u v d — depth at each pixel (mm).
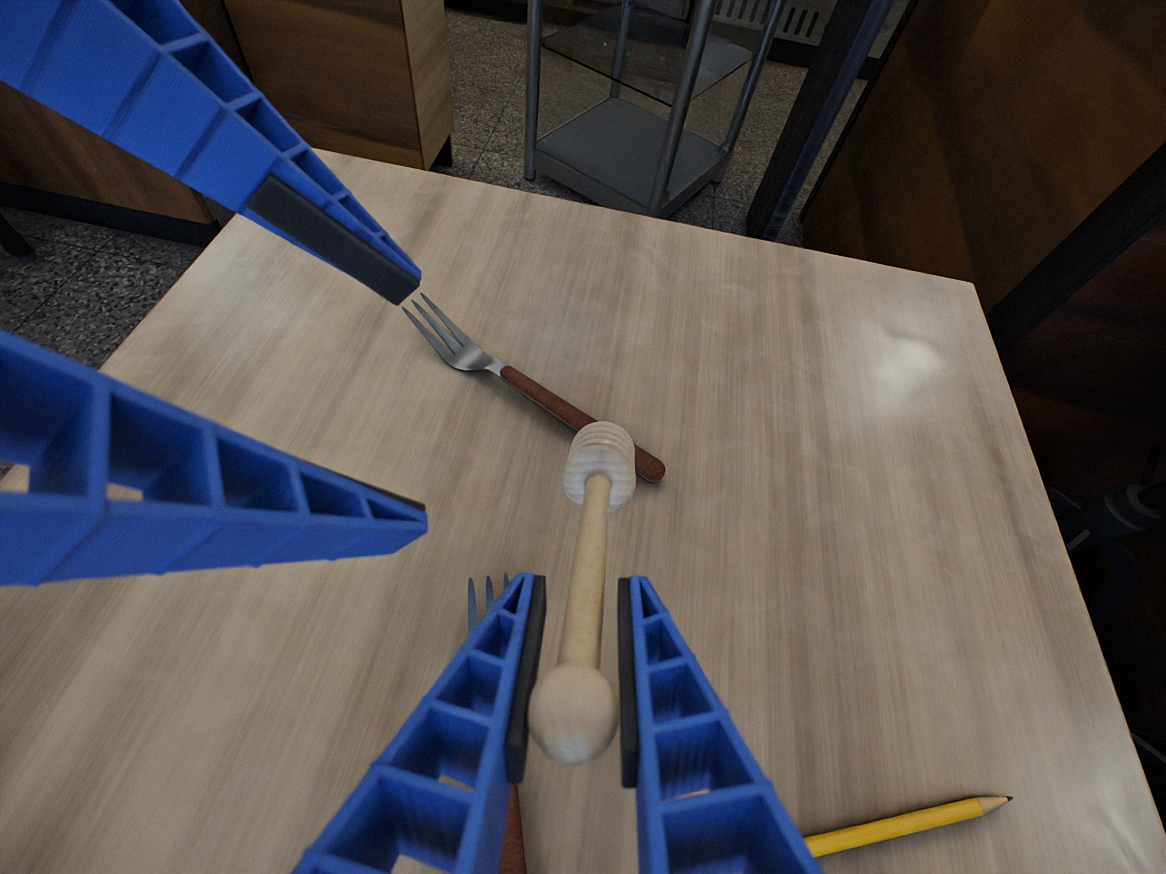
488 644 83
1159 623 996
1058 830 248
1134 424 847
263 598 265
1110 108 682
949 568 314
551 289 405
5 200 1412
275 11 1241
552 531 300
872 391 384
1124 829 251
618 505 148
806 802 243
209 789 223
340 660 254
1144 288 659
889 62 1360
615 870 223
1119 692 1039
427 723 68
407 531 75
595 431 160
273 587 269
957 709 272
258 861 212
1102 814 253
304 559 70
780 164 1479
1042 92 806
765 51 1509
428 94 1441
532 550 293
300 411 325
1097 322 710
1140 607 1033
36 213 1429
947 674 281
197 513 51
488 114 1936
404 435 324
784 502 327
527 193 467
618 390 360
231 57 1304
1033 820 249
